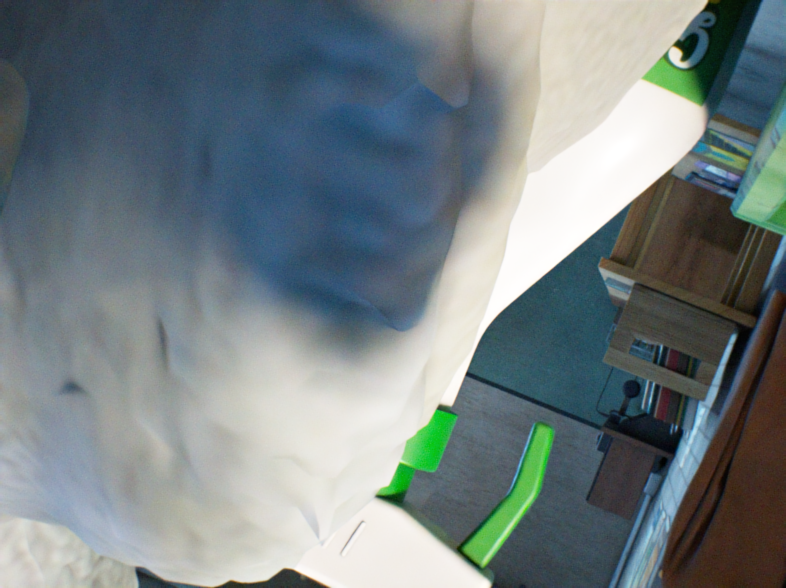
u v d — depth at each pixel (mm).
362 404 101
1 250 113
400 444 109
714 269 7554
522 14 94
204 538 113
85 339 110
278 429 101
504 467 9039
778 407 3669
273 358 98
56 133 106
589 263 9030
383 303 95
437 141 94
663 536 5714
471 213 98
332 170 93
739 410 3679
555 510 9002
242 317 97
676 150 564
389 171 93
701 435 6010
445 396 573
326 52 89
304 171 92
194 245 97
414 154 93
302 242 94
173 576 122
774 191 506
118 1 101
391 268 96
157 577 9177
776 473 3689
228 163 93
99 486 117
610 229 9024
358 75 90
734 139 5654
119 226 103
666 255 7579
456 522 9055
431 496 9075
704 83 557
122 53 101
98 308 107
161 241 100
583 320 9022
